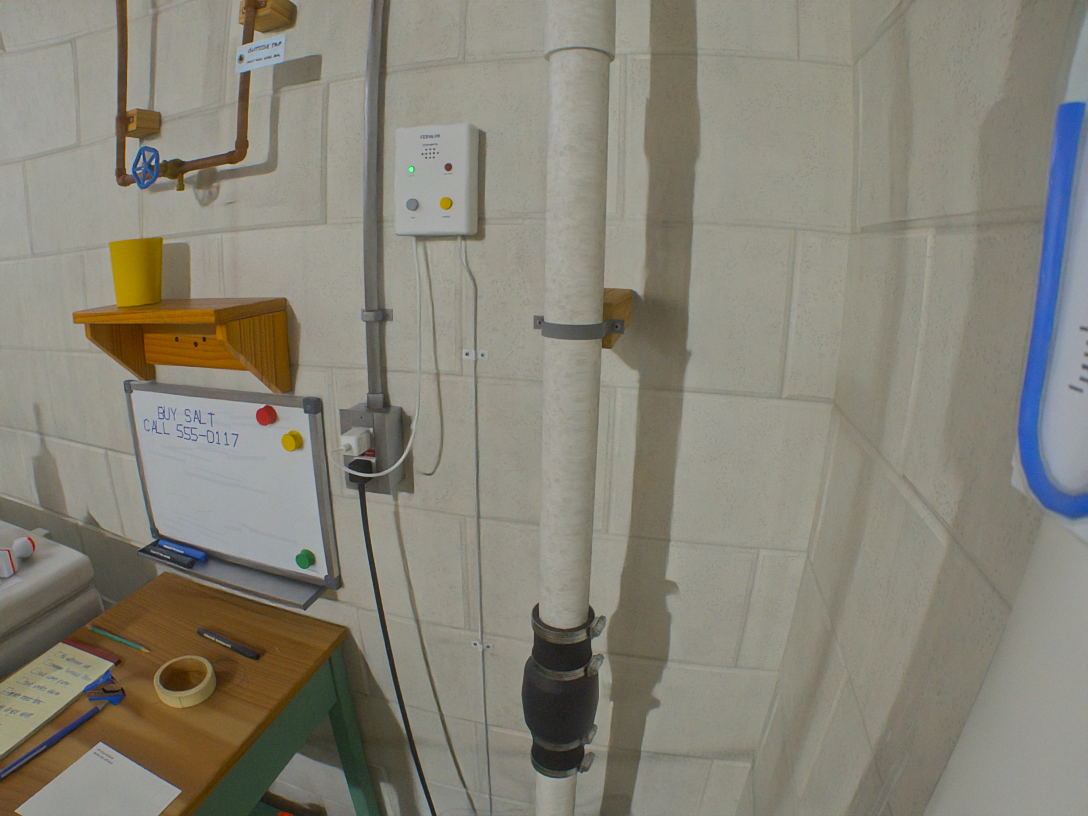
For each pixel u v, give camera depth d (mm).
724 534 714
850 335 580
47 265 901
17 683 635
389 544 837
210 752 594
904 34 383
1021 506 239
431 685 893
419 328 705
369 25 633
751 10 554
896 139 428
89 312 697
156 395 872
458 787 958
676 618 759
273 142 724
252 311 706
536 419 734
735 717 778
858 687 429
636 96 611
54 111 812
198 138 751
